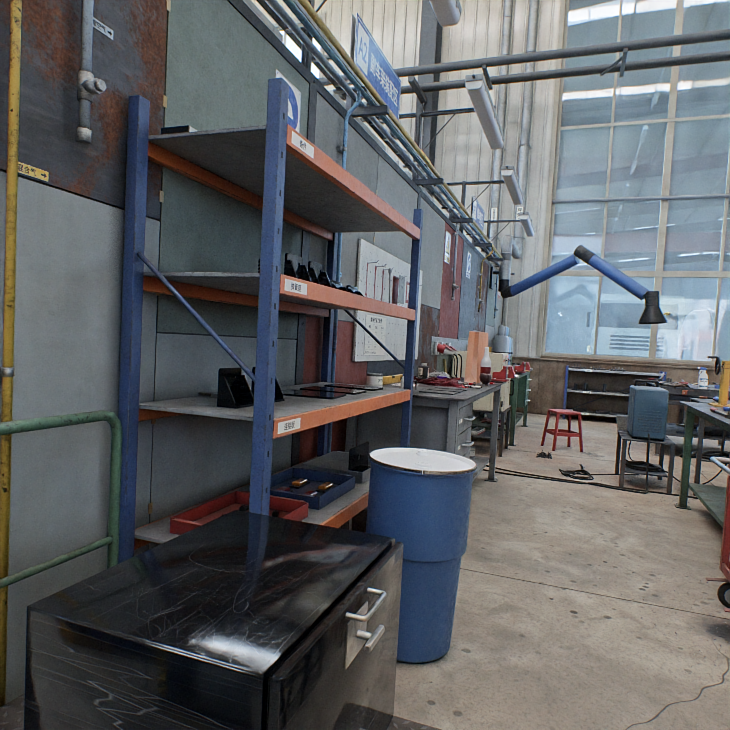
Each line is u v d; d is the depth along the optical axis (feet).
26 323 4.697
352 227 9.369
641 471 16.247
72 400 5.183
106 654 2.812
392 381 12.970
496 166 33.605
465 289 22.684
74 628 2.881
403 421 9.572
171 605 3.085
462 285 22.047
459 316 21.819
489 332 29.772
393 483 6.543
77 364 5.208
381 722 4.067
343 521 7.009
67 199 4.986
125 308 5.554
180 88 6.250
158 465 6.340
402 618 6.602
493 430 16.020
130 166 5.484
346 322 11.217
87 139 4.932
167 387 6.391
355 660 3.436
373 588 3.673
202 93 6.607
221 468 7.502
